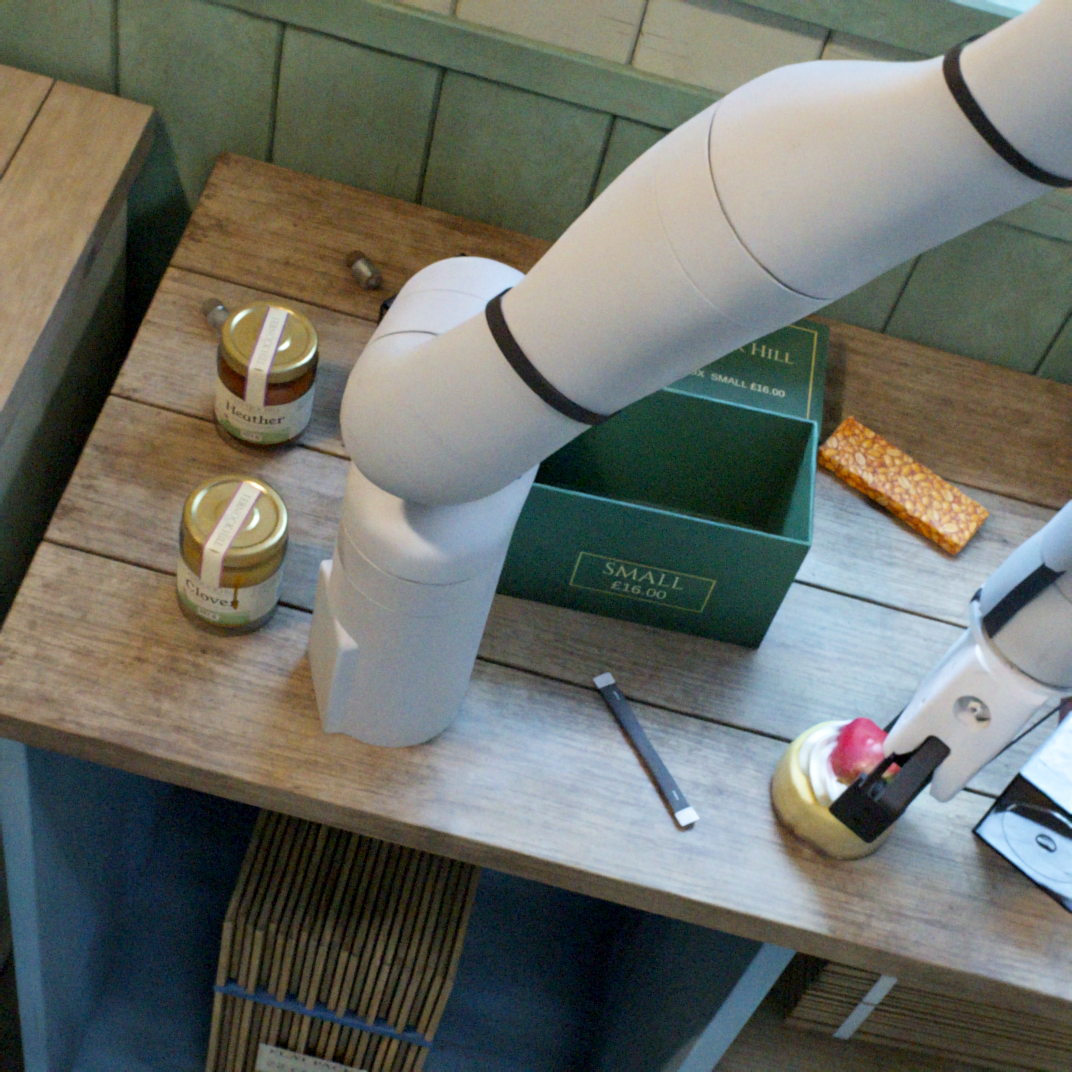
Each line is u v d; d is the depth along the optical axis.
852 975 1.407
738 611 1.178
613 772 1.136
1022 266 1.328
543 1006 1.885
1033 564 0.950
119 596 1.145
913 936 1.108
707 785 1.142
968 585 1.271
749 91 0.720
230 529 1.085
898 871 1.131
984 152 0.650
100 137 1.327
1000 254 1.324
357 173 1.383
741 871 1.112
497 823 1.101
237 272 1.317
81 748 1.098
